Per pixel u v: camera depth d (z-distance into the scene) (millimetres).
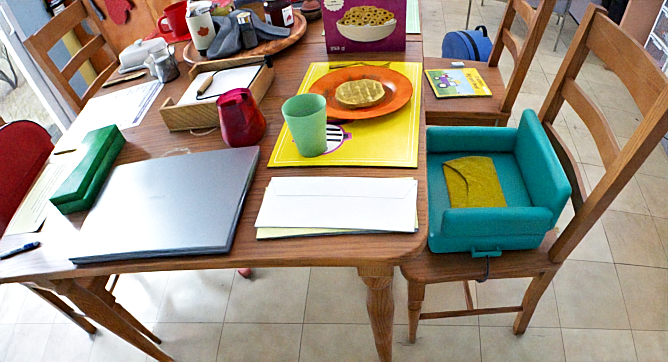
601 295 1407
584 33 636
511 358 1291
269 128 648
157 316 1301
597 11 583
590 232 1529
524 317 1196
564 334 1335
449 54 1577
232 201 544
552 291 1402
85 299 760
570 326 1348
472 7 2481
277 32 740
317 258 534
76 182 532
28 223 559
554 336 1330
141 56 757
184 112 610
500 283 1404
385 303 790
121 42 1567
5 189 605
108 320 857
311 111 572
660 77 484
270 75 699
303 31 774
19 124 589
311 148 584
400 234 553
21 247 524
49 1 1068
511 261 902
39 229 553
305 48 784
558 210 772
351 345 1287
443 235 820
